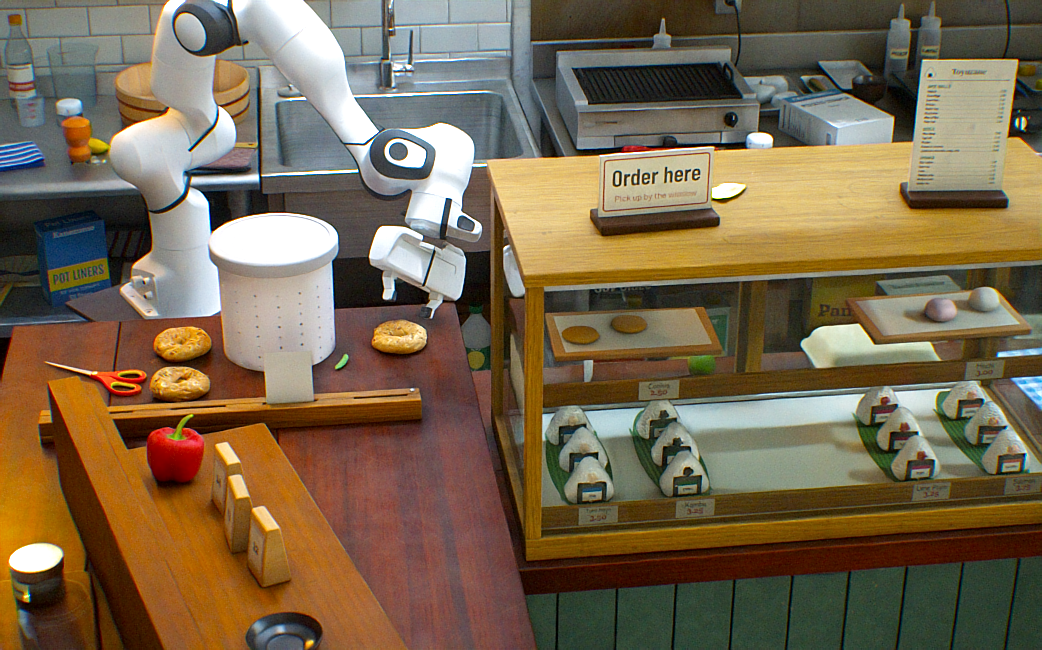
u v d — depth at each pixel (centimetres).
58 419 250.4
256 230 296.9
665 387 264.2
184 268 339.8
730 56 482.4
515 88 479.7
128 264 450.1
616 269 250.9
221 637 224.0
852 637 291.1
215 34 303.7
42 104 456.0
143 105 433.4
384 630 225.6
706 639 287.0
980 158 271.5
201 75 320.7
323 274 292.8
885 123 430.4
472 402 286.7
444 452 272.6
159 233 337.5
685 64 451.8
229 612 228.7
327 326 297.7
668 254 255.4
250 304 289.9
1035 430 308.8
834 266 255.6
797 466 289.3
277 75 466.7
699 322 285.5
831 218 267.6
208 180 413.4
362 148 314.8
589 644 284.1
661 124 426.8
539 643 282.5
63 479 257.6
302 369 276.7
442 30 469.0
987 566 288.6
